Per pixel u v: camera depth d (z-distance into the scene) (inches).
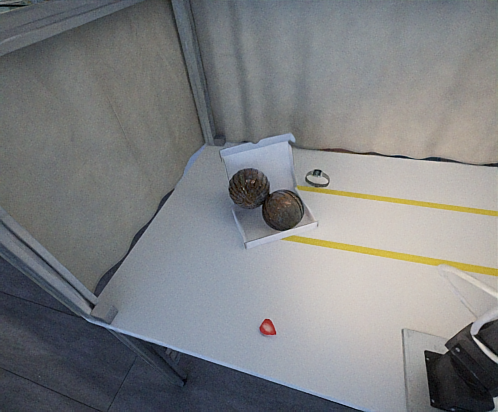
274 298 26.07
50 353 52.50
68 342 53.67
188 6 32.79
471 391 16.71
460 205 32.01
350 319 24.09
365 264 27.73
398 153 39.41
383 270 27.09
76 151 23.66
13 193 19.67
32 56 19.44
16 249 18.26
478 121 33.34
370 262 27.84
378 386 20.51
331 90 35.95
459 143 36.04
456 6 27.01
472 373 16.81
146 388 46.95
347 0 29.07
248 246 29.97
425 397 19.37
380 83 33.67
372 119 37.03
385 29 29.72
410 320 23.58
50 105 20.99
